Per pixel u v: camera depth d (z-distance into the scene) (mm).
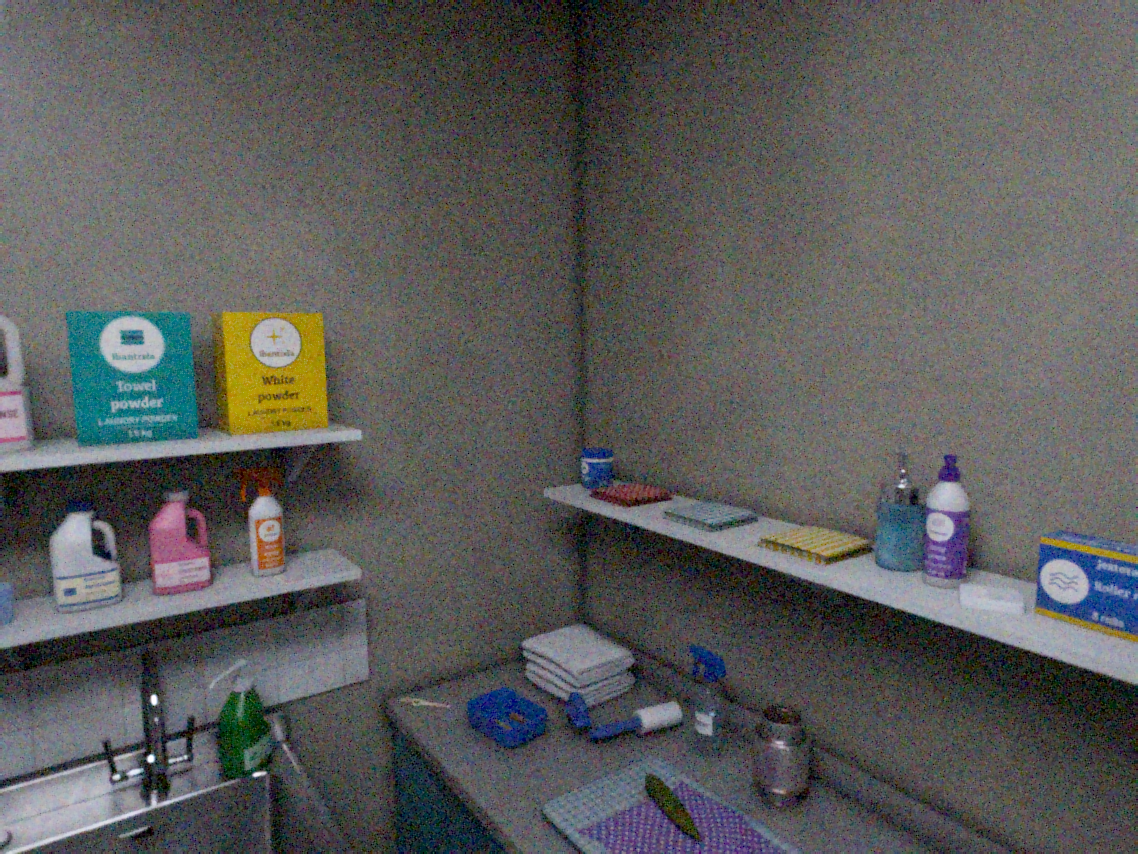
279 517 1523
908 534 1180
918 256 1244
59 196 1366
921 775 1313
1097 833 1088
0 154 1312
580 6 1947
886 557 1202
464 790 1458
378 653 1811
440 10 1742
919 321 1251
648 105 1761
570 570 2120
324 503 1700
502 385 1935
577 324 2051
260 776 1554
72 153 1371
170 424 1355
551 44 1919
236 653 1614
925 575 1134
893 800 1332
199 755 1574
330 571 1544
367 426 1740
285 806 1505
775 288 1494
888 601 1096
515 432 1971
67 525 1316
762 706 1612
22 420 1231
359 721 1800
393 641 1830
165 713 1545
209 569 1449
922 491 1176
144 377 1325
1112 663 863
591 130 1950
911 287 1258
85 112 1376
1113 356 1025
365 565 1770
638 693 1835
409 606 1846
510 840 1310
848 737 1434
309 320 1482
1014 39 1097
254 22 1521
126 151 1418
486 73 1824
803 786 1376
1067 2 1037
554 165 1960
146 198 1444
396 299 1750
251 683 1553
